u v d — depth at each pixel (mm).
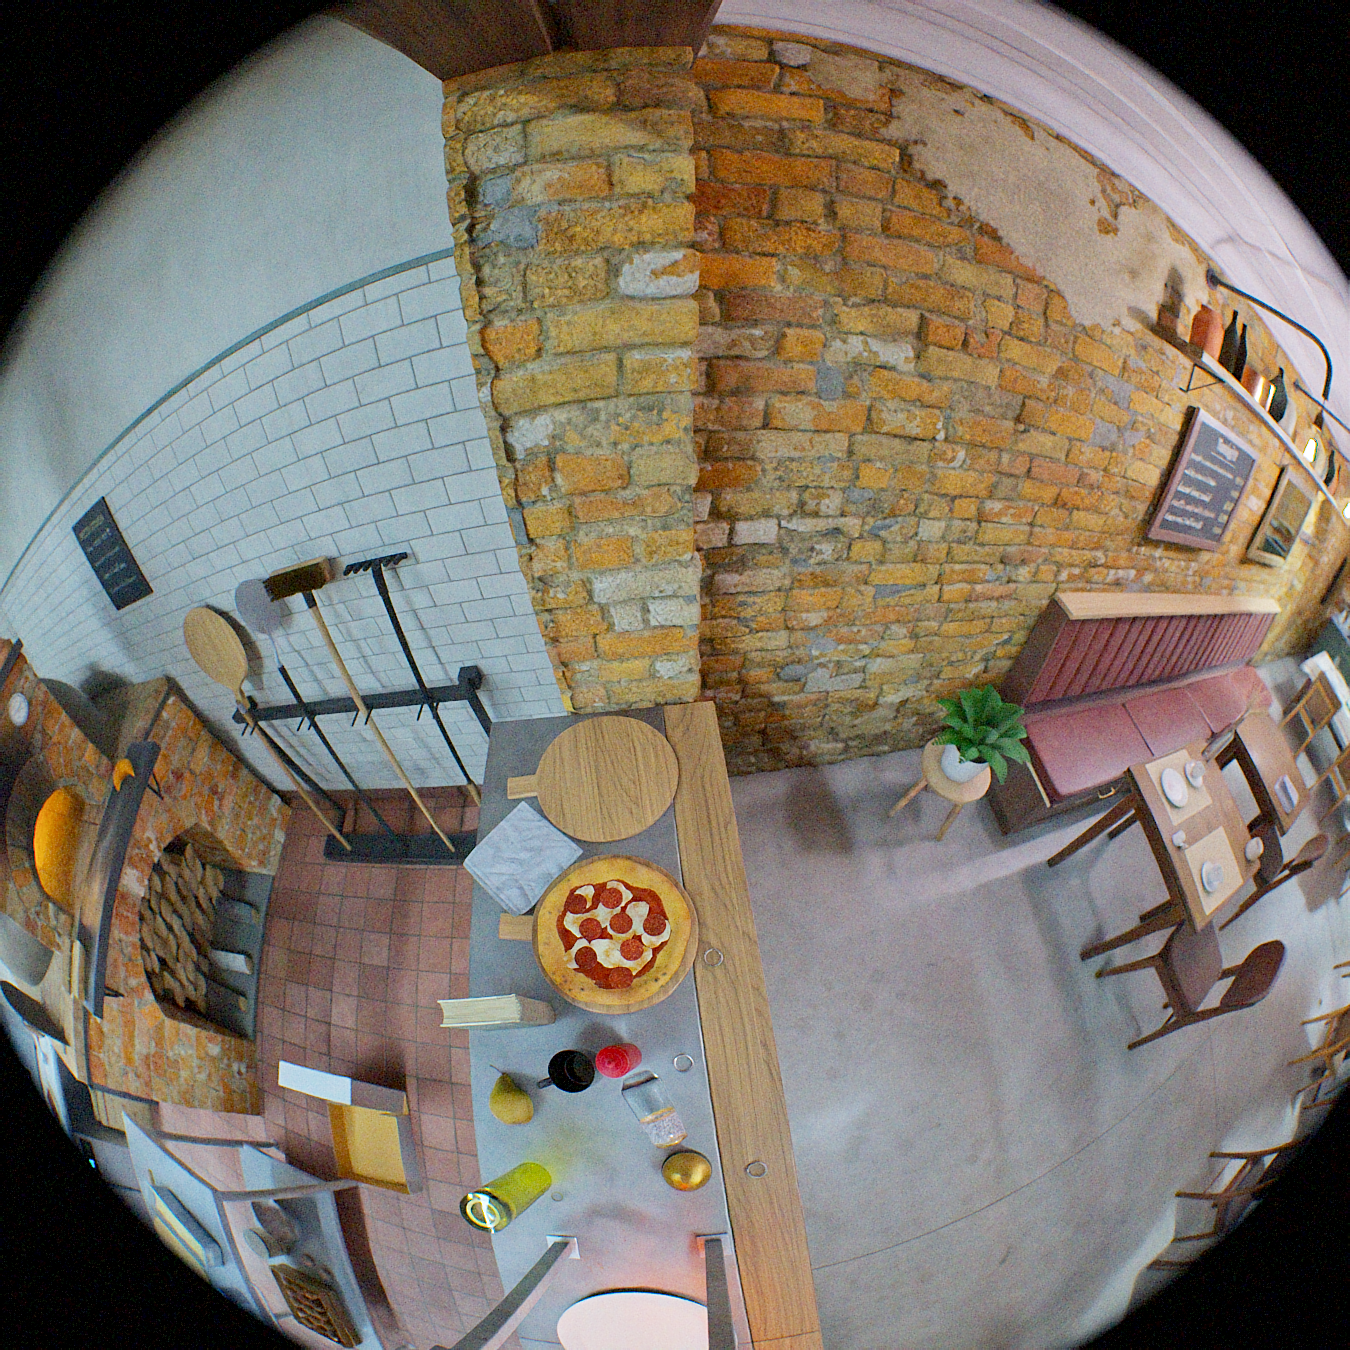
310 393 717
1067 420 970
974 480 1136
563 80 237
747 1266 377
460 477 981
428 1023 1379
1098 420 961
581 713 1234
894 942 1617
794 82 359
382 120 282
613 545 877
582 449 728
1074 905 1593
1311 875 1101
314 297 556
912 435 1032
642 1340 223
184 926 1188
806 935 1666
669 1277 361
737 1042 704
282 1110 921
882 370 908
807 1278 342
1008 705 1449
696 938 828
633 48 202
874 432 1028
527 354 581
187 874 1322
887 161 497
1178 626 1558
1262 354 511
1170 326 637
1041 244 579
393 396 793
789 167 533
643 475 769
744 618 1475
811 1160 1067
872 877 1807
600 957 795
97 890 522
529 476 741
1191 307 542
